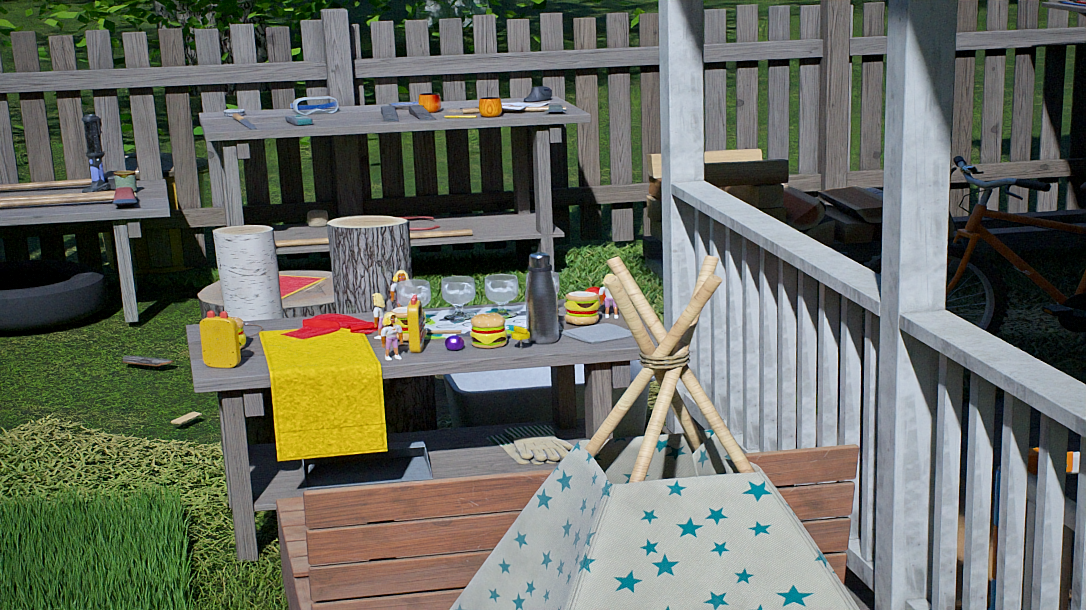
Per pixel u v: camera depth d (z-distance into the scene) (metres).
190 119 6.973
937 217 3.344
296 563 3.646
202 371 4.093
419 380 4.781
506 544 2.655
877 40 7.364
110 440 5.224
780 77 7.375
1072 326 5.618
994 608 3.366
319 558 3.041
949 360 3.279
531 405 4.817
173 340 6.310
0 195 6.663
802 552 2.408
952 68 3.257
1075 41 7.531
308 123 6.483
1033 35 7.487
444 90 7.126
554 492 2.572
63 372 5.942
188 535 4.467
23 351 6.214
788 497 3.167
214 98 6.965
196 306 6.791
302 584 3.583
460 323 4.460
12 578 3.992
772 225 4.213
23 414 5.495
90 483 4.863
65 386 5.781
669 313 4.955
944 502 3.370
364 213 7.181
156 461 4.941
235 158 6.443
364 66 6.998
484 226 6.919
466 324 4.449
